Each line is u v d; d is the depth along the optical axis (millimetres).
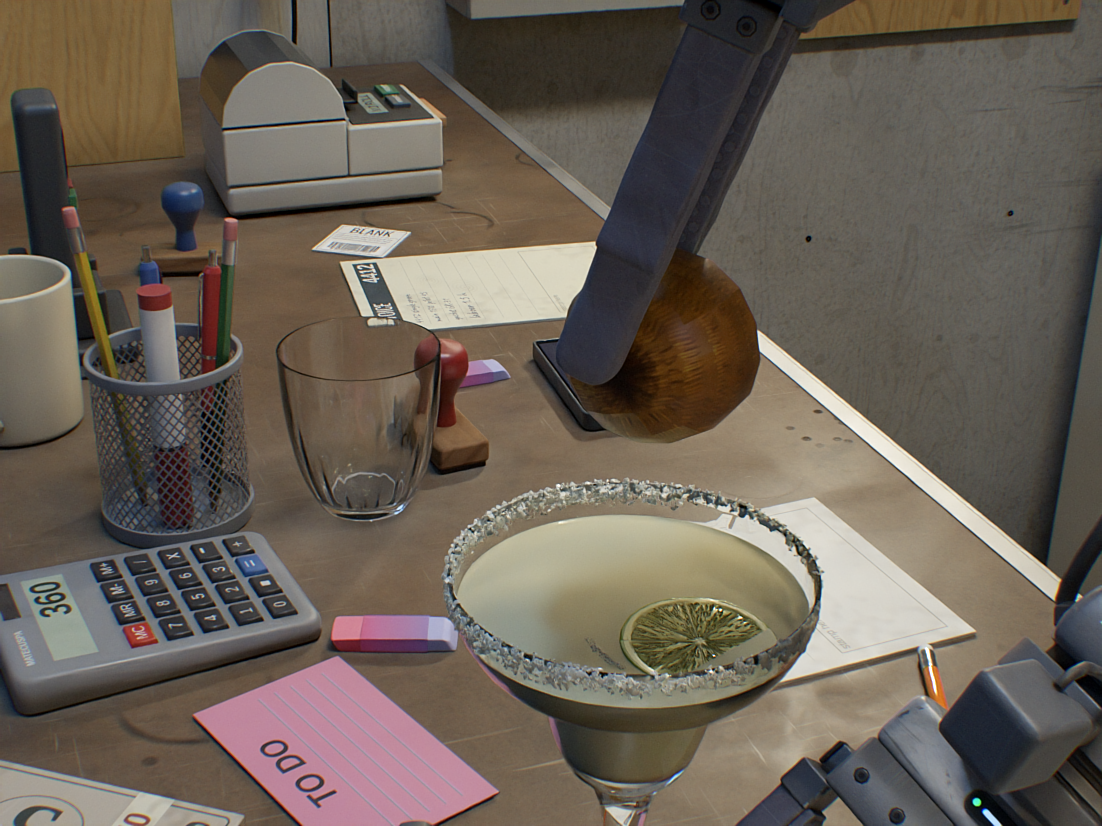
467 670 763
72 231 829
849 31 2027
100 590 792
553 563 540
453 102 1689
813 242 2159
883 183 2157
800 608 516
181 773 693
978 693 402
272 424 999
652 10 1945
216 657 760
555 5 1796
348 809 669
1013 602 822
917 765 471
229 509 895
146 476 842
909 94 2113
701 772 696
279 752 702
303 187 1347
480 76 1907
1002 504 2471
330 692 743
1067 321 2363
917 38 2082
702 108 393
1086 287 2348
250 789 684
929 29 2064
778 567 539
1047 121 2204
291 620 777
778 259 2152
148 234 1311
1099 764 440
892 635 789
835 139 2104
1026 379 2383
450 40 1876
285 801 673
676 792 684
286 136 1324
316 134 1331
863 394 2293
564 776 693
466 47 1886
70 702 733
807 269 2174
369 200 1372
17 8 1402
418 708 736
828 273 2188
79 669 730
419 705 738
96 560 818
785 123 2070
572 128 1974
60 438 979
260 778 686
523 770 697
